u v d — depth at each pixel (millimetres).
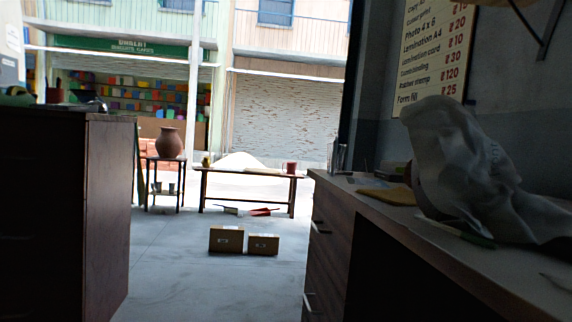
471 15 1304
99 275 1324
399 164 1113
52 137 1112
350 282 753
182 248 2409
